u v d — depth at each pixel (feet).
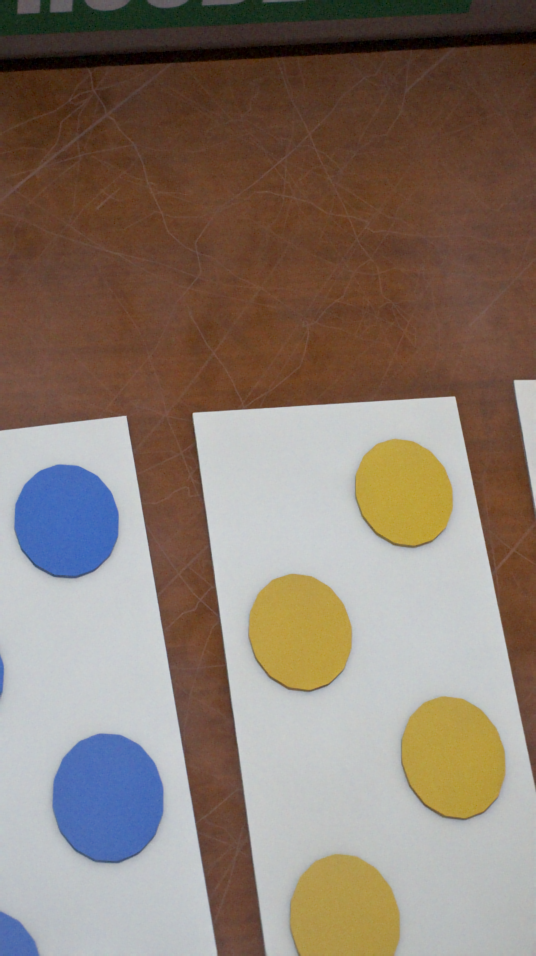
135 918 1.022
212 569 1.125
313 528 1.145
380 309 1.228
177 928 1.023
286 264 1.231
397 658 1.116
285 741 1.081
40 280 1.194
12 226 1.208
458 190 1.282
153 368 1.179
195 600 1.114
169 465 1.151
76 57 1.277
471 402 1.208
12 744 1.053
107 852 1.032
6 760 1.049
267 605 1.114
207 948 1.021
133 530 1.124
